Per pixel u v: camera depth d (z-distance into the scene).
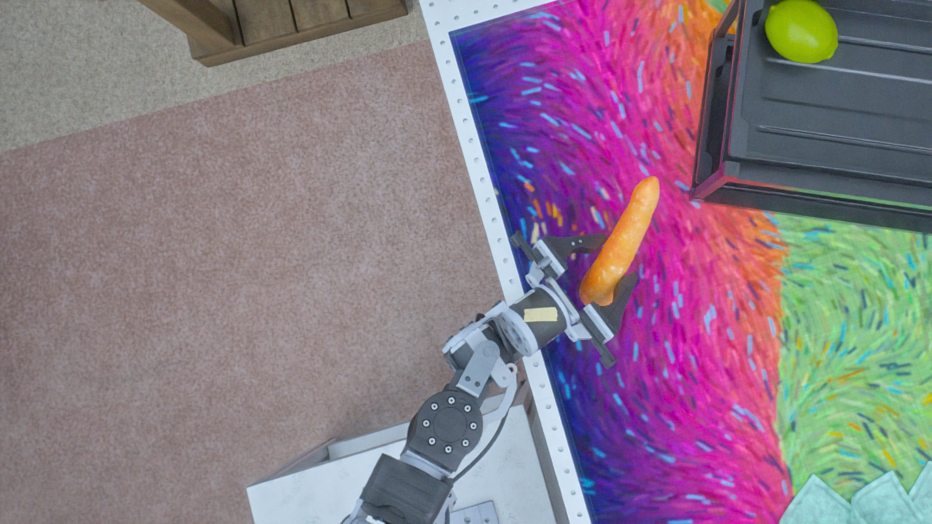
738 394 1.263
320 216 2.025
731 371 1.267
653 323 1.275
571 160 1.303
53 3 2.086
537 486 1.498
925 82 1.047
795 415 1.259
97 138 2.047
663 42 1.325
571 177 1.300
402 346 1.990
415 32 2.078
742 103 0.991
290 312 1.999
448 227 2.023
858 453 1.253
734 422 1.258
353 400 1.975
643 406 1.260
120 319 1.996
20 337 1.991
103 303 2.001
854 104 1.044
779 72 1.049
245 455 1.961
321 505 1.494
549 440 1.256
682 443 1.254
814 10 1.001
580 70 1.320
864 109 1.044
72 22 2.080
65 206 2.027
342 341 1.991
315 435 1.966
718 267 1.285
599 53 1.323
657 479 1.248
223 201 2.029
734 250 1.288
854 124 1.040
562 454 1.254
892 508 1.237
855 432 1.256
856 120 1.041
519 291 1.281
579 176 1.300
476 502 1.495
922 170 1.033
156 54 2.071
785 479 1.248
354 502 1.495
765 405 1.261
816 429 1.257
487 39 1.325
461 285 2.007
